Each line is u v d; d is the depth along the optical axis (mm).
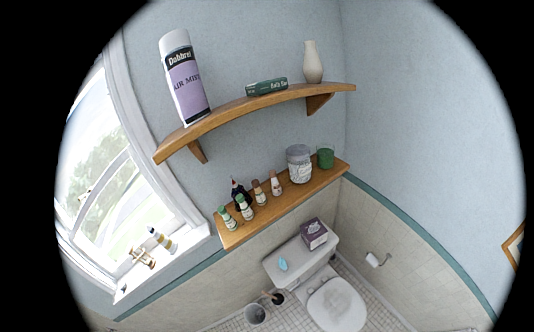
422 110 284
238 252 660
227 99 302
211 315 892
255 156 460
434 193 379
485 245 155
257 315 1157
